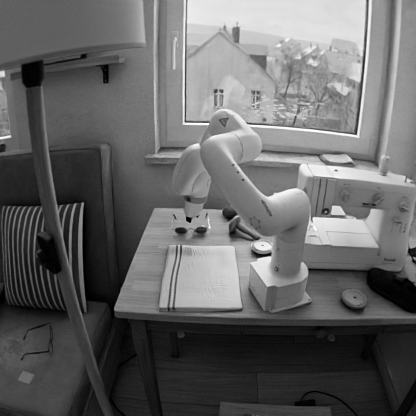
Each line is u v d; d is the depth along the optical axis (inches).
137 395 58.59
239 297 36.04
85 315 50.79
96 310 52.02
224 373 63.86
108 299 56.10
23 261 46.68
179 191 40.11
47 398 37.67
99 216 50.62
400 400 53.76
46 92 48.26
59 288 48.12
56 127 51.63
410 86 46.28
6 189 48.74
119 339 62.54
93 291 55.36
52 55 11.41
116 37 13.53
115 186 57.48
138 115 51.06
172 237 45.82
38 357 43.05
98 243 52.19
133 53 45.72
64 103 49.50
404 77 45.62
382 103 51.92
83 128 51.94
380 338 65.96
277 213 28.51
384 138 52.78
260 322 34.08
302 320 33.88
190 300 35.22
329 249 38.82
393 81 46.94
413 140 51.15
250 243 45.15
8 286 48.49
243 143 31.99
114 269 56.14
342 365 65.30
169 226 48.23
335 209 46.80
